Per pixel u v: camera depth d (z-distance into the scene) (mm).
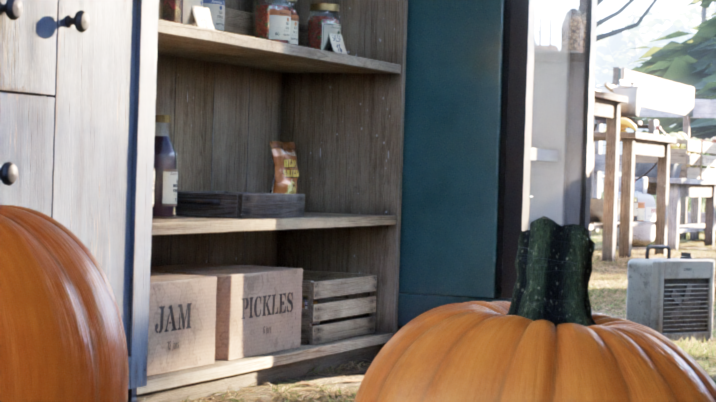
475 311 718
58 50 2643
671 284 4678
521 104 4115
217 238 3999
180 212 3574
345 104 4223
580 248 732
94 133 2762
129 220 2872
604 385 671
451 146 4183
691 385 691
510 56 4125
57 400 794
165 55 3746
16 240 814
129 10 2848
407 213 4228
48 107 2623
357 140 4211
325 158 4244
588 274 742
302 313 3821
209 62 3933
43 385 788
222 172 4011
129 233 2873
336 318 4163
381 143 4187
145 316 2916
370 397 721
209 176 3952
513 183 4123
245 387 3492
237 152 4077
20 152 2559
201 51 3581
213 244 3982
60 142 2657
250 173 4144
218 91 3978
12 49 2531
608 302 6184
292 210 3738
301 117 4269
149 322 3157
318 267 4252
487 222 4148
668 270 4668
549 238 733
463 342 698
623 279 7511
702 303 4769
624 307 5929
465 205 4170
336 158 4233
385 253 4183
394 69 4126
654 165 10420
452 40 4181
